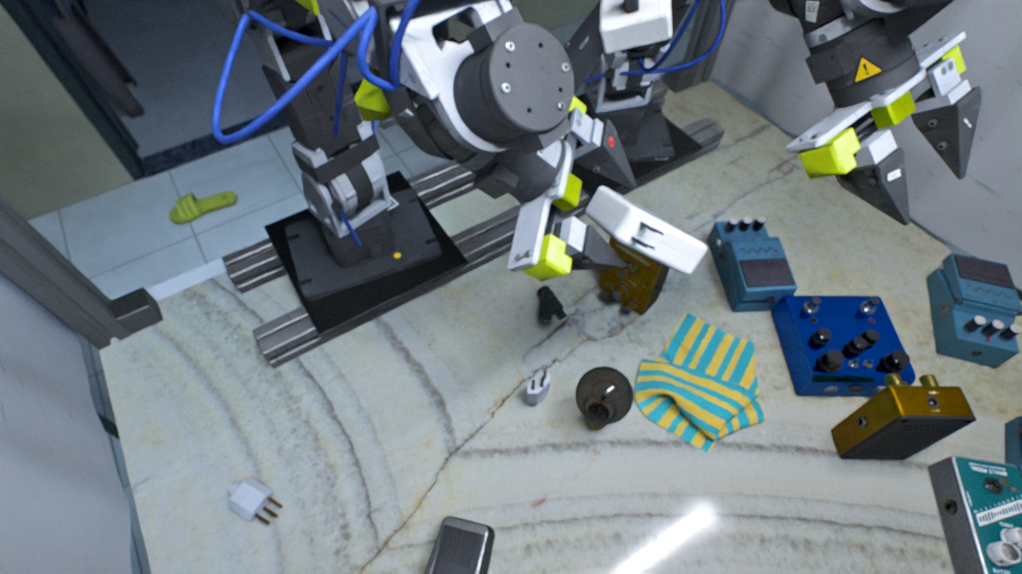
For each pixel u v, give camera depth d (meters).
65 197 2.043
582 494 0.589
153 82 2.503
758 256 0.700
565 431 0.629
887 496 0.585
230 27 2.761
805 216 0.813
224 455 0.617
